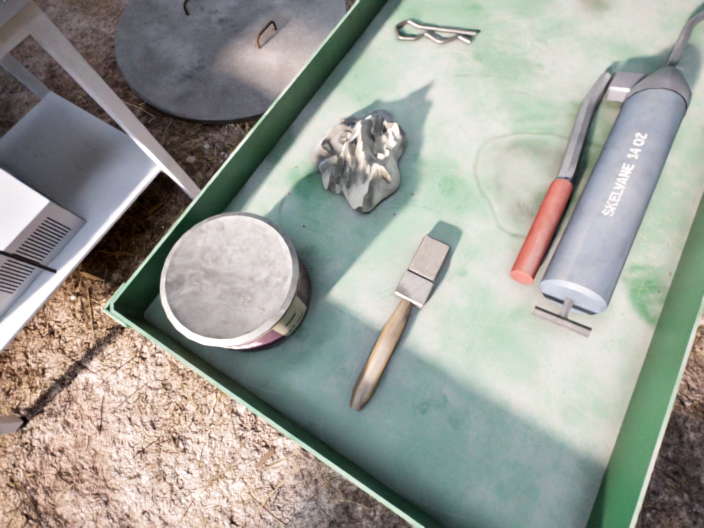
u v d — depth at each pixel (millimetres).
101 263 1284
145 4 1633
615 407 329
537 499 308
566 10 484
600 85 419
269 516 1027
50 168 1142
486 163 413
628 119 372
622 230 323
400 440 325
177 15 1606
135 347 1187
